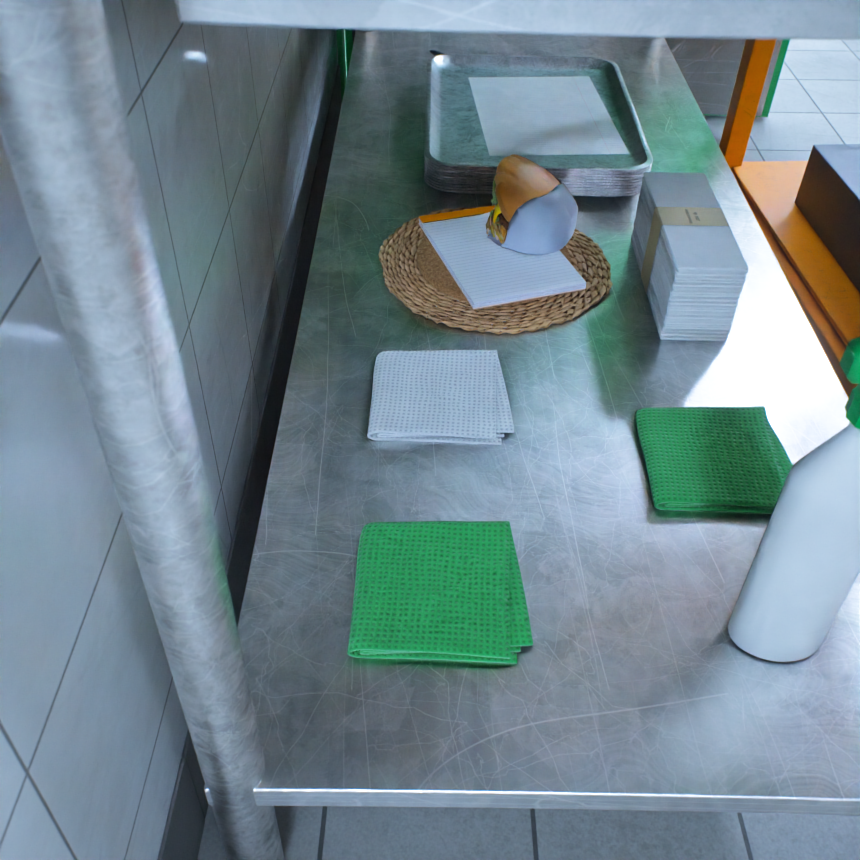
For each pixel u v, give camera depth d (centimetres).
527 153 134.3
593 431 94.7
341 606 77.3
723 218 108.5
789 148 198.0
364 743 68.1
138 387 39.3
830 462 61.2
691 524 85.3
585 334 107.5
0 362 43.7
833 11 36.9
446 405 95.6
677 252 102.7
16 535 45.7
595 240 123.7
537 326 107.6
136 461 42.1
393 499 86.8
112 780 60.9
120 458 42.1
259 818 68.2
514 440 93.4
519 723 69.6
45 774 50.1
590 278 115.5
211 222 84.9
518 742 68.5
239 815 66.4
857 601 79.1
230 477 95.1
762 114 207.4
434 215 121.8
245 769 62.9
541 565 81.2
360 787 65.6
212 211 85.2
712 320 105.1
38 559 48.4
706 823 87.1
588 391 99.6
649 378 101.6
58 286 36.1
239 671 56.7
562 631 76.0
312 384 99.3
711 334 106.5
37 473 48.0
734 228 126.9
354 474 89.1
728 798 65.9
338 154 141.0
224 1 36.6
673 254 102.4
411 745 68.1
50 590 50.0
